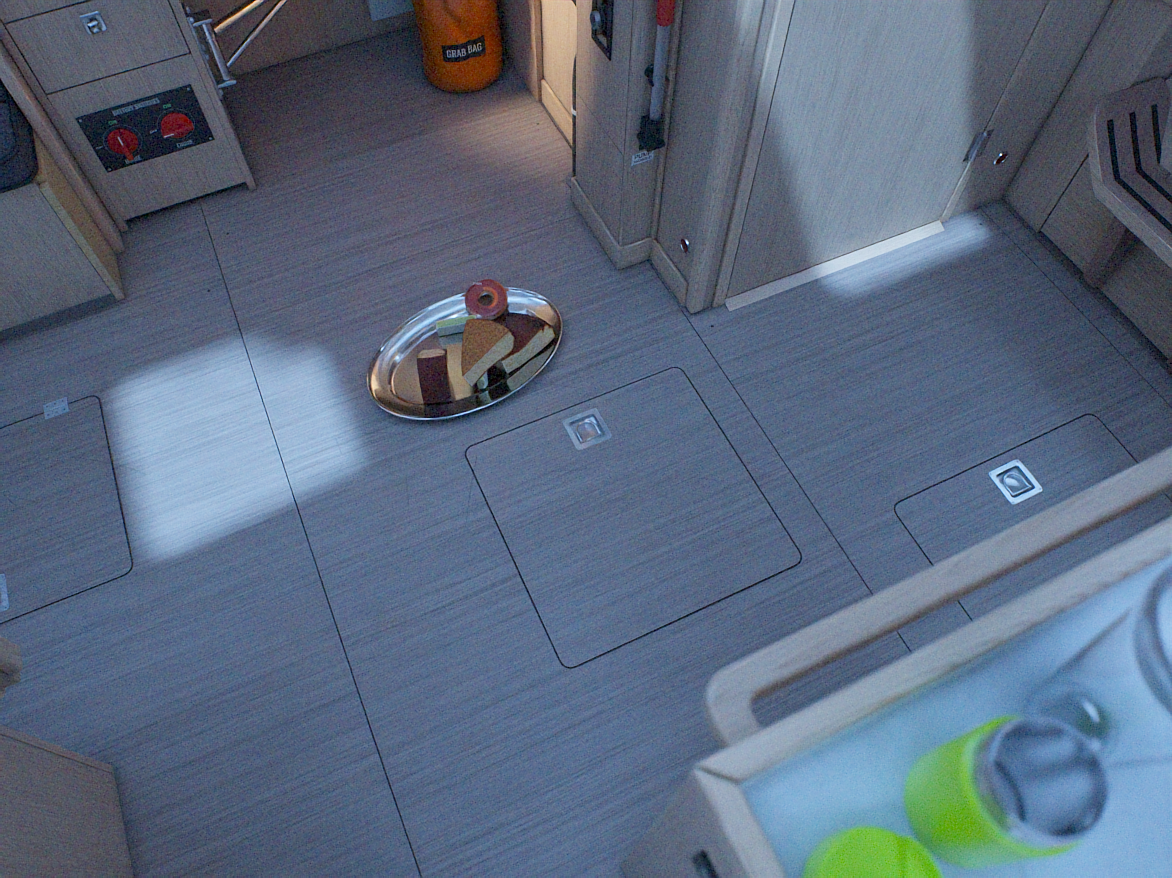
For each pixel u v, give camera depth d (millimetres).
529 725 1419
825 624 645
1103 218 1799
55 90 1676
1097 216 1811
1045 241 1971
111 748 1401
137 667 1472
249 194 2067
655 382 1772
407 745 1403
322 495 1642
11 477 1667
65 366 1806
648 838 847
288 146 2154
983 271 1923
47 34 1586
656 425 1718
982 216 2013
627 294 1893
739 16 1258
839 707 529
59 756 1223
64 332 1853
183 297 1901
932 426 1712
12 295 1763
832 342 1822
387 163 2117
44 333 1853
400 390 1765
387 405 1731
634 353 1810
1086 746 428
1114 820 511
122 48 1669
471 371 1699
